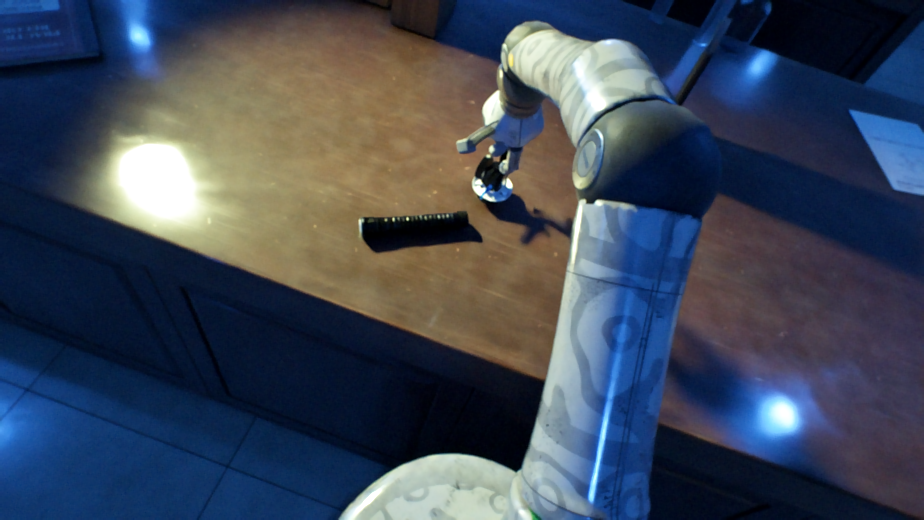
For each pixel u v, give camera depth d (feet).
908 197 4.109
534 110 2.353
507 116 2.410
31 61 3.209
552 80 1.562
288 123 3.328
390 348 2.888
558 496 1.137
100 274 3.444
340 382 3.624
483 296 2.844
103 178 2.833
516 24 4.516
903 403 2.947
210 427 4.956
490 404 3.200
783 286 3.301
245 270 2.681
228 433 4.955
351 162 3.234
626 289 1.106
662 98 1.201
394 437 4.146
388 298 2.729
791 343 3.048
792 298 3.256
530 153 3.586
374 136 3.403
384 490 1.968
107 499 4.475
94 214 2.706
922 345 3.229
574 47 1.530
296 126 3.325
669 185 1.071
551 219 3.266
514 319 2.796
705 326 3.004
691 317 3.023
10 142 2.856
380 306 2.693
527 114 2.360
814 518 3.080
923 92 11.635
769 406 2.775
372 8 4.252
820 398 2.864
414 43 4.079
